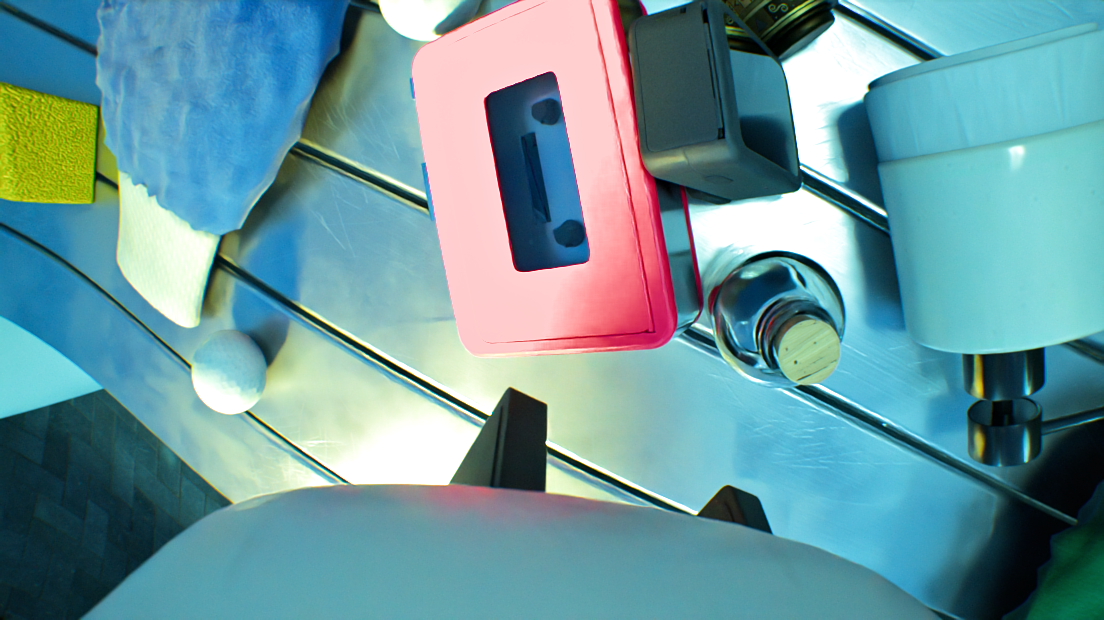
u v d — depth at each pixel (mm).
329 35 215
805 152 211
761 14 172
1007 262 133
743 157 145
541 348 199
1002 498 212
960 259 144
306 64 213
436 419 261
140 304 297
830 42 201
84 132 277
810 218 215
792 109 194
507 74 184
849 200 217
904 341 214
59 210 304
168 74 220
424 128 207
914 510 222
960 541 219
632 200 171
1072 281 127
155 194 245
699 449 239
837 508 230
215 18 200
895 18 192
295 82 215
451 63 195
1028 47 120
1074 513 206
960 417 212
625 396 241
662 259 171
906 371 215
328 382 271
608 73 166
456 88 196
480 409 257
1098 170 123
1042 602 179
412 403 262
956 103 132
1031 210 127
